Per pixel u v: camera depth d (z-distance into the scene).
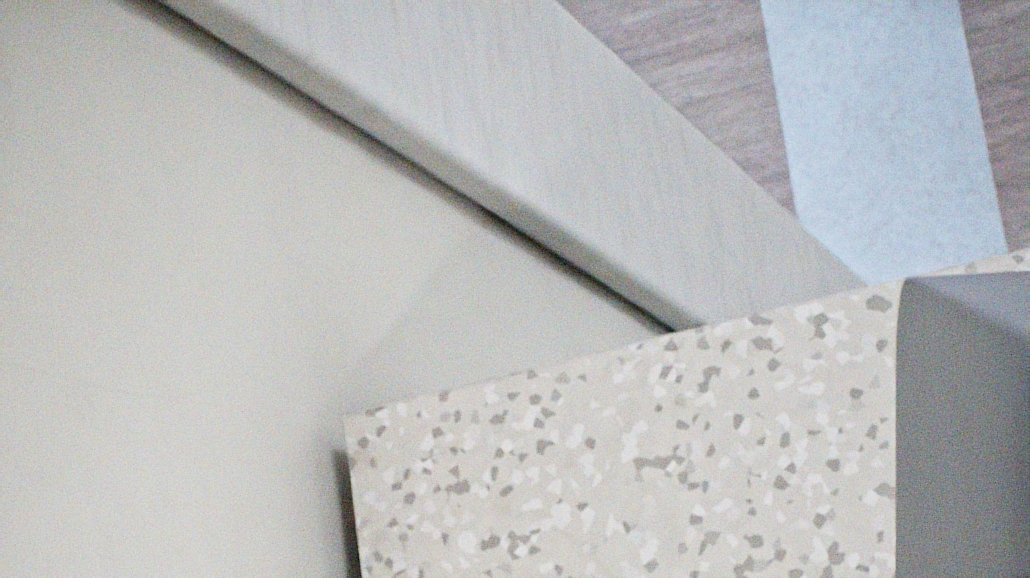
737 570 0.379
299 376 0.419
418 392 0.469
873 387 0.373
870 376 0.374
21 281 0.339
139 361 0.366
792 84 1.362
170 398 0.373
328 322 0.435
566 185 0.550
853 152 1.340
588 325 0.578
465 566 0.400
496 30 0.525
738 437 0.382
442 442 0.405
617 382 0.393
